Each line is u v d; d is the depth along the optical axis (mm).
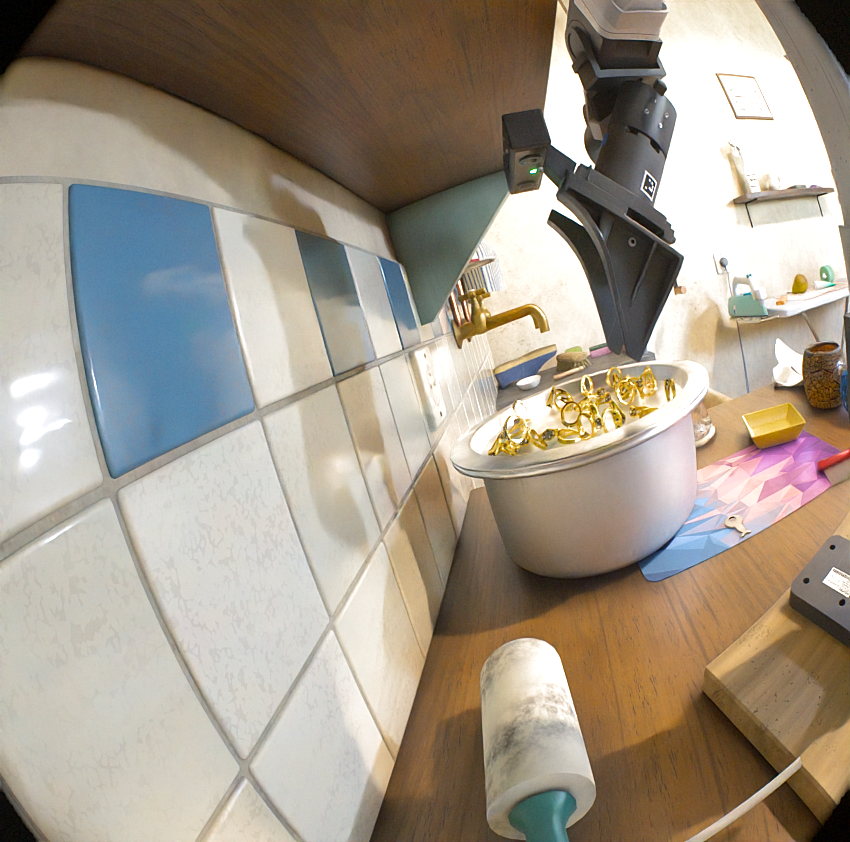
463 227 584
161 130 166
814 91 74
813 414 397
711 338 1630
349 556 266
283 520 208
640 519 324
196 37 136
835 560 168
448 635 369
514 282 1771
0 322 71
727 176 1444
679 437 327
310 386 271
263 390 218
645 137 273
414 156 426
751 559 268
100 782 67
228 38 151
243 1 129
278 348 241
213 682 132
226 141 231
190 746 109
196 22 126
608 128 304
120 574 107
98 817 58
